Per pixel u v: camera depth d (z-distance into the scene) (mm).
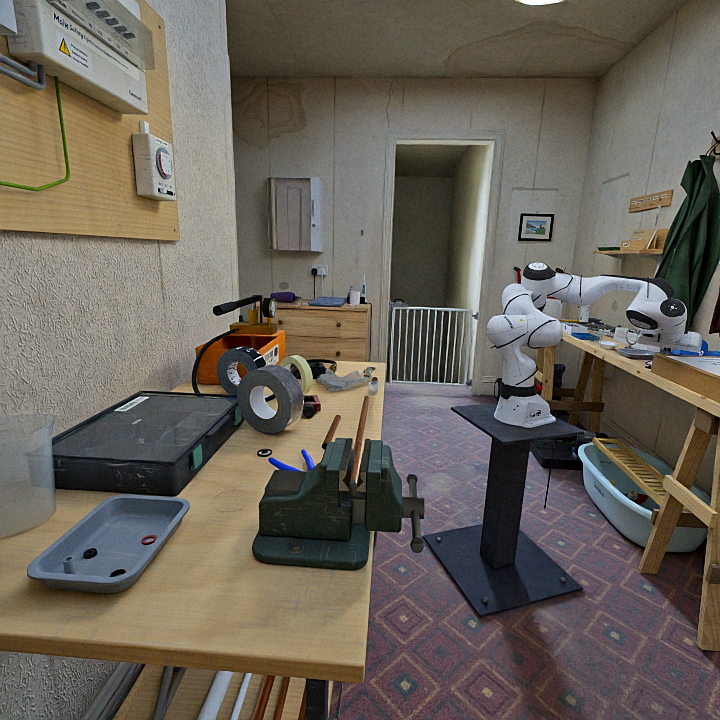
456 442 2866
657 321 1484
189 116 1331
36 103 750
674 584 1655
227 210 1664
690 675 1291
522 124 3338
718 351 1821
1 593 497
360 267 3684
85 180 875
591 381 3133
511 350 1493
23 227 734
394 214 7608
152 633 451
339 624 468
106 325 984
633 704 1202
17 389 755
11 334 738
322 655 432
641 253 2313
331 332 3298
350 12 2440
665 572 1717
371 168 3491
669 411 2254
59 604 484
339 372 1461
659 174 2428
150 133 1097
